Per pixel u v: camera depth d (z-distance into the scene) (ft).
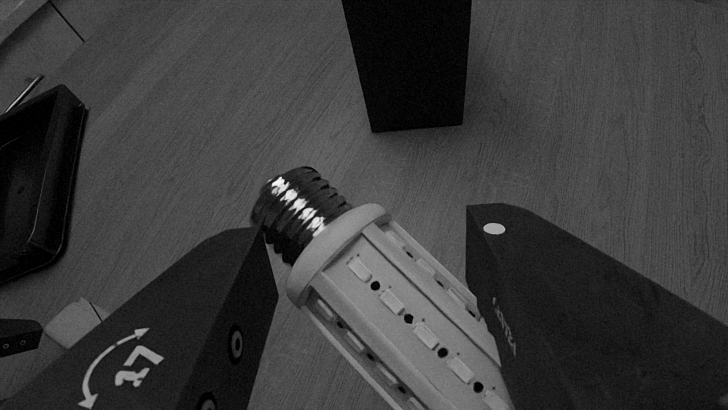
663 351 0.170
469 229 0.334
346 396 1.008
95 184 1.603
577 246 0.262
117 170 1.619
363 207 0.324
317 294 0.312
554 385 0.175
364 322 0.282
